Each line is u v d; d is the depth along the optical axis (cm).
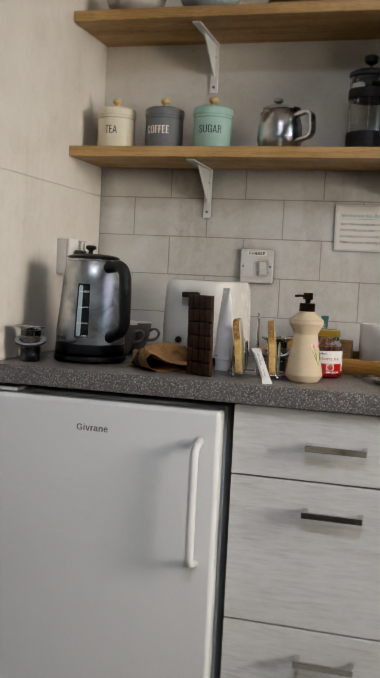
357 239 205.8
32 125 183.3
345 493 154.0
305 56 207.8
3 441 170.4
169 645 163.2
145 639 164.5
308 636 157.5
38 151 187.0
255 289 213.9
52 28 189.6
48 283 196.5
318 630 157.0
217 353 175.7
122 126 204.7
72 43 200.5
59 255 199.5
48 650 170.4
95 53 214.3
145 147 197.0
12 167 175.8
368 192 204.8
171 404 163.9
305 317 161.0
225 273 215.8
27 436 168.8
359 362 179.3
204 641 161.2
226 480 166.5
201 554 160.3
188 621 161.8
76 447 166.0
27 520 170.0
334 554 155.3
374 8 181.1
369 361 178.8
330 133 207.2
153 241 220.6
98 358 176.2
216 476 158.9
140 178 220.5
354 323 207.6
